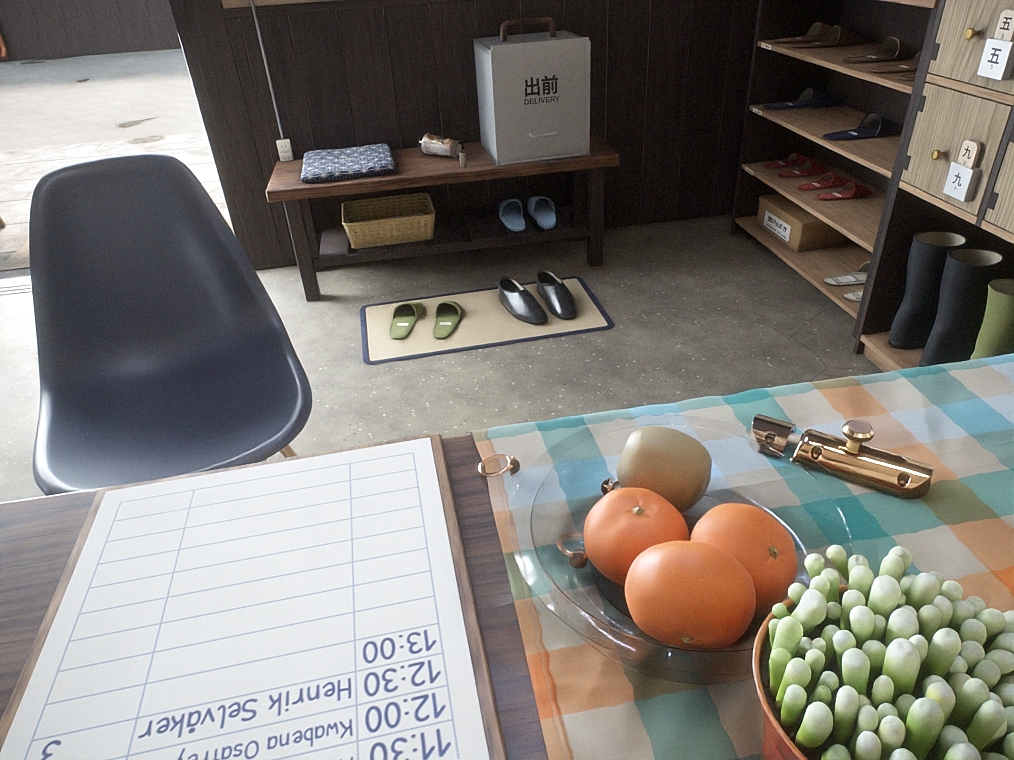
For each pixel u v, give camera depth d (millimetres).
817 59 2190
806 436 434
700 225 3009
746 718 303
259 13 2392
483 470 448
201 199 1353
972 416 466
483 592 367
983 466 426
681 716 305
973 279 1728
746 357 2127
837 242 2575
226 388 1378
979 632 229
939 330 1834
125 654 340
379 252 2550
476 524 409
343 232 2710
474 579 375
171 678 328
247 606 360
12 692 334
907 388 495
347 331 2392
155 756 297
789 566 327
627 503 357
